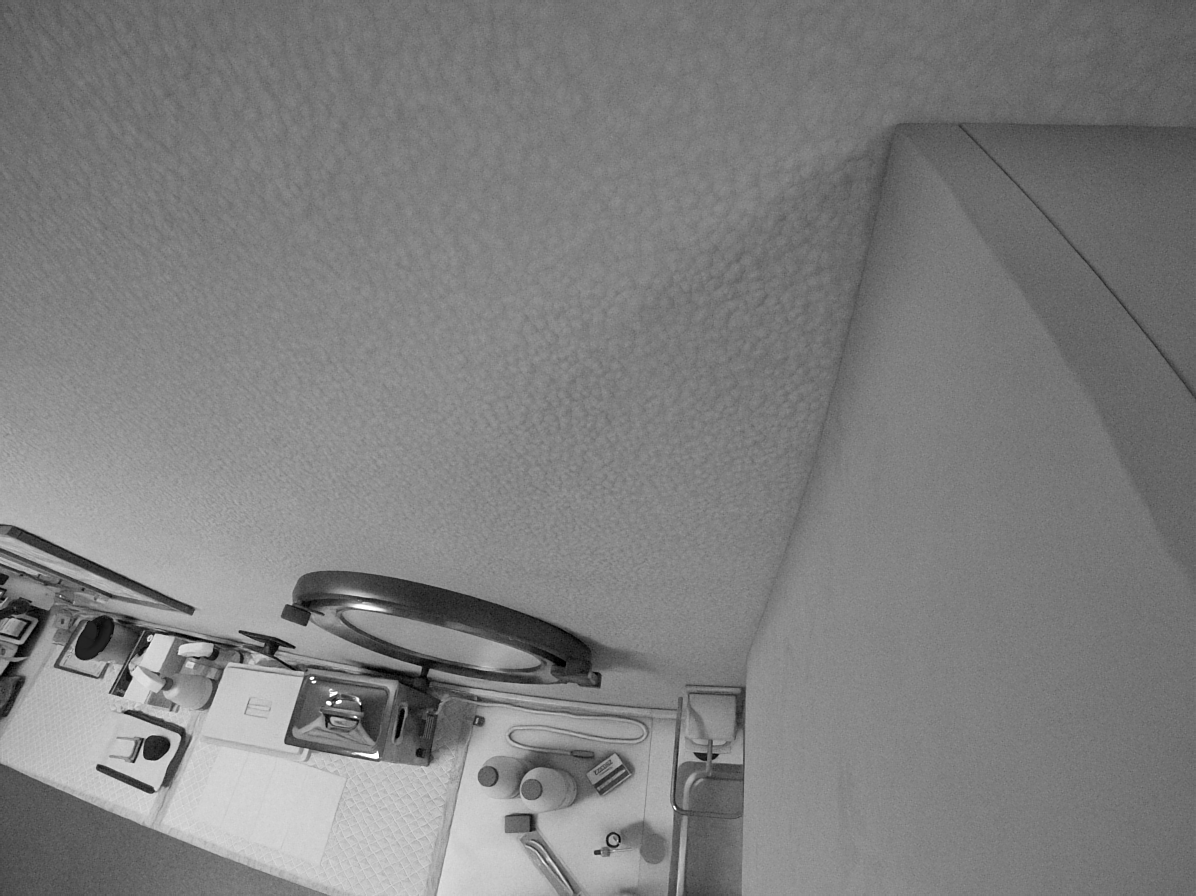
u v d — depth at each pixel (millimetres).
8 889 1722
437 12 111
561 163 145
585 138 138
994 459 84
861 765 147
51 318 224
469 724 1163
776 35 109
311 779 1114
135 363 251
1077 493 61
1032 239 81
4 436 362
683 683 790
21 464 413
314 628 862
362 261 183
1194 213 81
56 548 698
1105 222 82
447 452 291
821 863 180
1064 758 59
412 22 113
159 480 391
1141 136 103
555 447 274
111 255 186
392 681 1021
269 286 196
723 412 235
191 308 210
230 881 1686
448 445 285
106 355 247
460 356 223
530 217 162
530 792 868
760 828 360
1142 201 85
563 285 186
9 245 184
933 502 110
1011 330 77
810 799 210
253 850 1025
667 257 170
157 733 1226
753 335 194
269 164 149
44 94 129
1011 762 71
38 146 144
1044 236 82
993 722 78
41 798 1957
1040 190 91
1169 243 76
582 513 332
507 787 920
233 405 276
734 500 298
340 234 172
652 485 294
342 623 661
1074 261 76
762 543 340
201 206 164
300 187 157
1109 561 55
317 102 132
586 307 193
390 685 1015
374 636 730
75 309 217
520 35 115
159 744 1185
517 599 505
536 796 862
